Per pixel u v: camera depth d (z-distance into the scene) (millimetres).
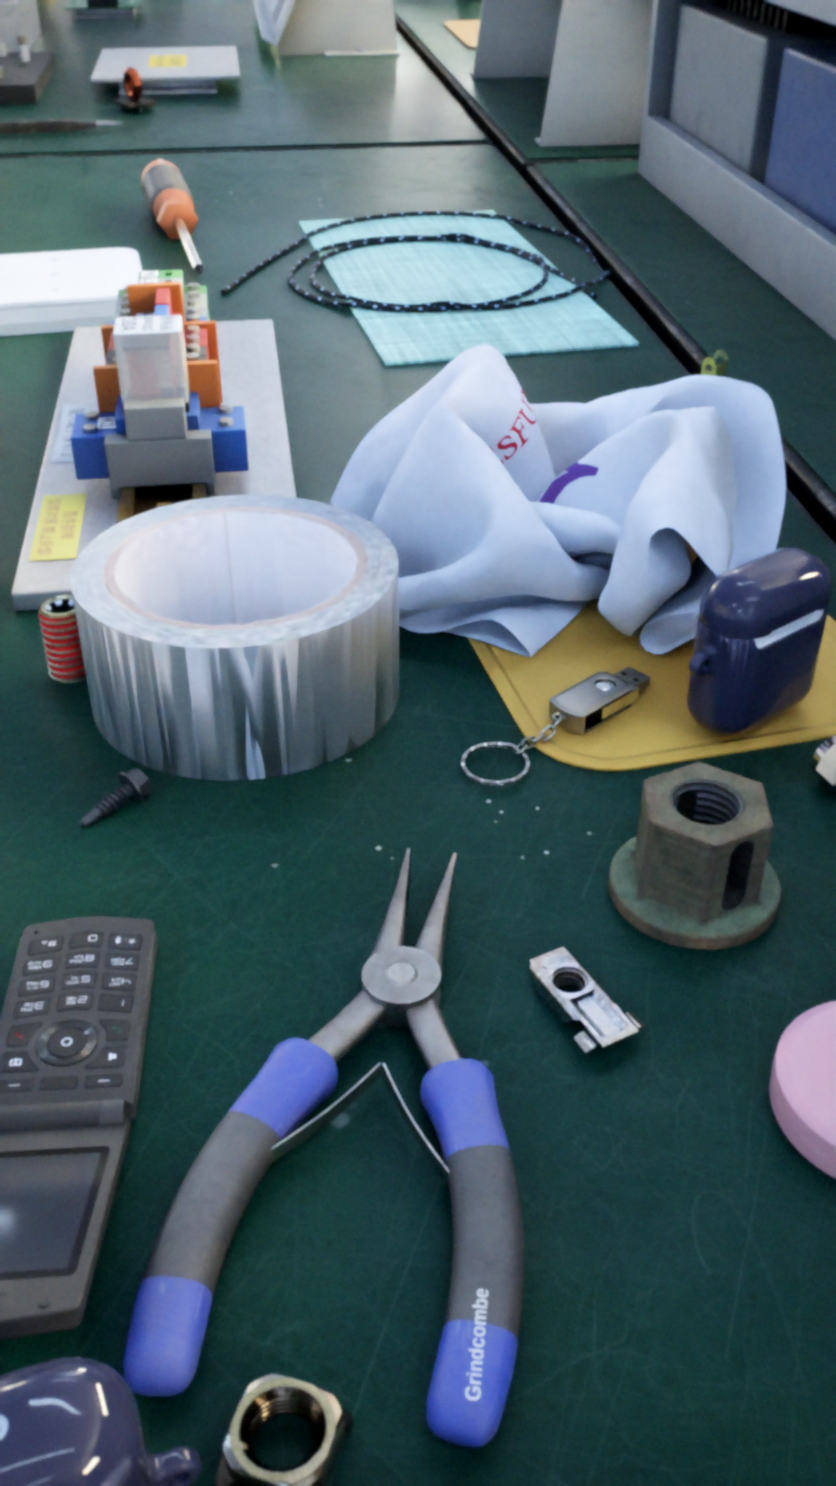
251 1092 297
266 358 700
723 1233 281
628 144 1174
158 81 1381
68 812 398
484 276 842
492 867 378
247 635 388
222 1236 270
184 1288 258
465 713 441
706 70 949
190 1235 267
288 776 413
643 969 345
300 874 375
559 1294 270
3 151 1152
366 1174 293
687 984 340
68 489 566
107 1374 202
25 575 503
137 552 441
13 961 347
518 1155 297
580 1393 253
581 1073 316
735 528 520
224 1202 274
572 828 392
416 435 478
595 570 480
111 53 1471
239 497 466
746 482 522
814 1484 239
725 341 746
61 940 343
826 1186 291
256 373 681
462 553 474
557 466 559
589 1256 277
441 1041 313
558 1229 282
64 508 550
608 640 478
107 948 341
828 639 478
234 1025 329
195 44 1660
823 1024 312
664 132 1010
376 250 891
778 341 746
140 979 332
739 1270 274
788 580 400
